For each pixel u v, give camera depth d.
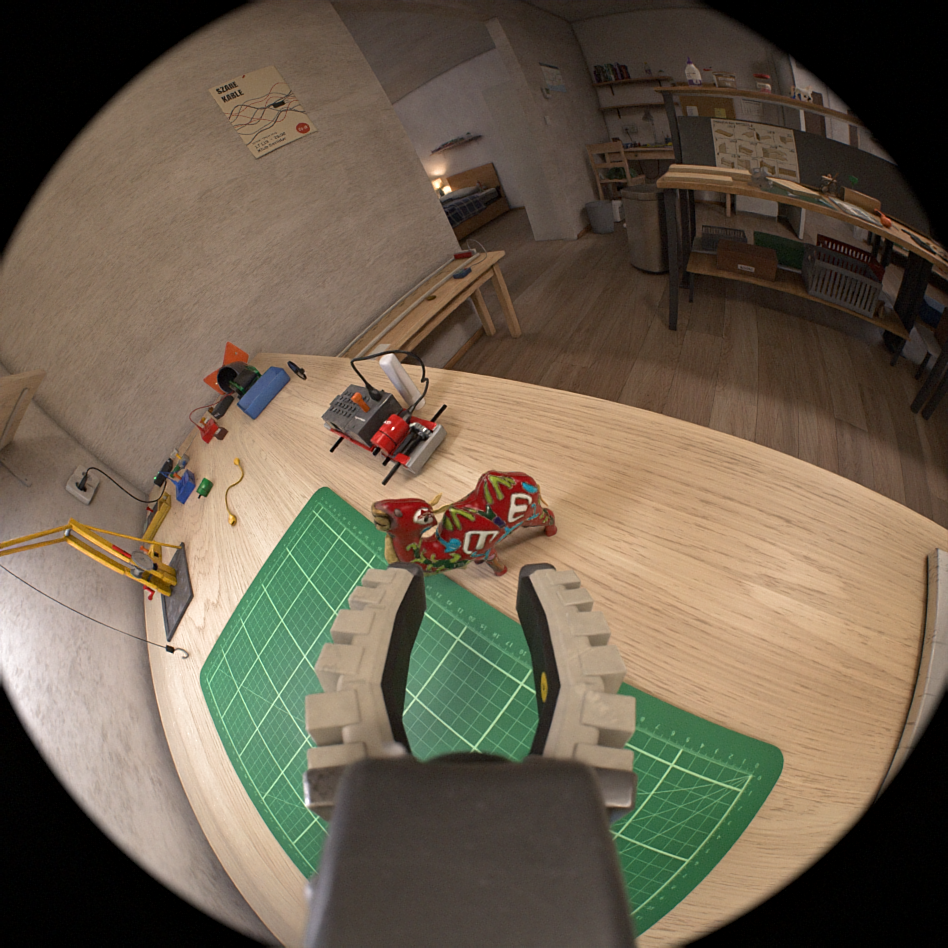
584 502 0.208
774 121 0.872
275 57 0.337
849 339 0.825
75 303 0.349
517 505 0.157
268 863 0.091
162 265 0.552
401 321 1.169
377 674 0.063
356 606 0.088
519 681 0.156
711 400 1.021
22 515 0.169
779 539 0.138
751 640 0.118
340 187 0.890
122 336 0.533
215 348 0.814
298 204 0.811
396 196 1.085
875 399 0.646
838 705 0.066
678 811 0.078
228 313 0.805
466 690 0.162
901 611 0.063
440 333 1.600
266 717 0.184
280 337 0.992
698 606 0.143
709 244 1.238
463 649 0.178
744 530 0.153
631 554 0.177
